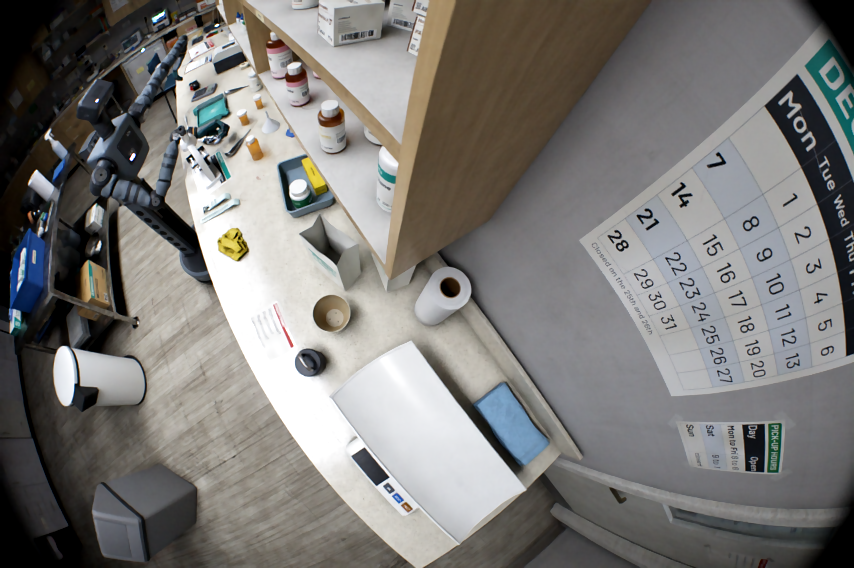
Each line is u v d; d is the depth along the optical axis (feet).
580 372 1.609
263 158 2.692
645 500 1.832
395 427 1.983
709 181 0.497
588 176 0.907
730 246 0.516
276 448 4.223
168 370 4.042
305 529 3.762
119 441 2.988
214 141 2.633
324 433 2.045
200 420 3.956
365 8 0.588
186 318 4.484
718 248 0.562
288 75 1.281
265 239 2.430
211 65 3.111
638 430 1.307
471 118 0.537
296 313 2.300
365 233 1.348
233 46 2.756
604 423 1.614
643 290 0.930
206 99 2.827
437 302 1.838
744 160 0.355
